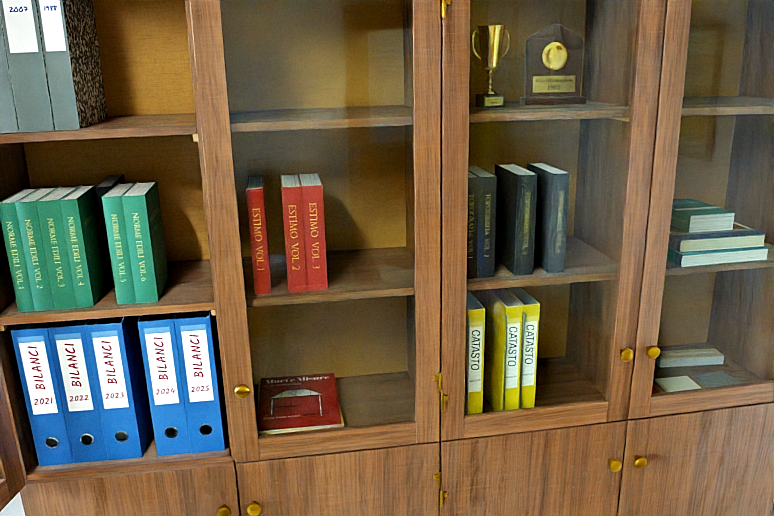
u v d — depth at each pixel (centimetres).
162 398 155.7
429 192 146.2
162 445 159.2
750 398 177.0
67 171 169.1
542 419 168.1
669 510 183.9
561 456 172.4
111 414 155.0
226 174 138.2
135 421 156.4
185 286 159.8
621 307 162.2
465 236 150.5
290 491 162.7
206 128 134.9
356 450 162.9
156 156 171.5
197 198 176.3
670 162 153.1
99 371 151.5
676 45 145.2
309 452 160.4
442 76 139.5
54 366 149.7
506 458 169.8
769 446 183.0
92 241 150.7
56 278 144.8
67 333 147.9
